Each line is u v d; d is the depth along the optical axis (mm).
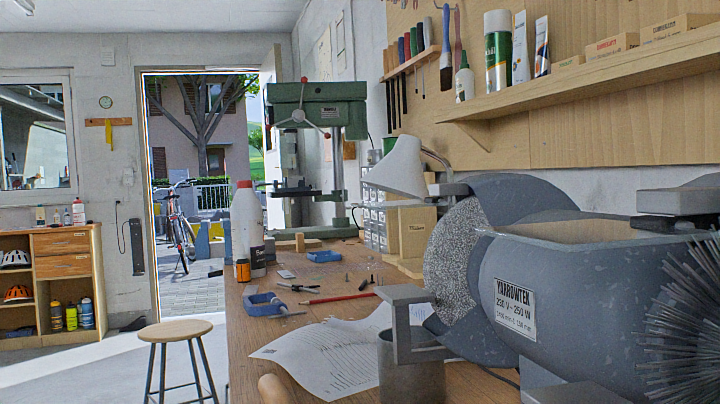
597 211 1081
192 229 8746
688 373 306
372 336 927
